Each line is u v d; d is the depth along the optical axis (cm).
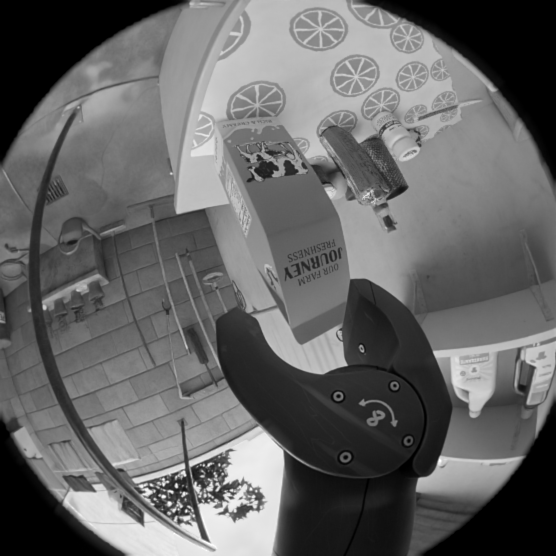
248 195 15.7
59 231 78.6
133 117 51.1
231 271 171.9
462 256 33.4
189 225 173.2
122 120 48.2
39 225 21.6
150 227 154.6
